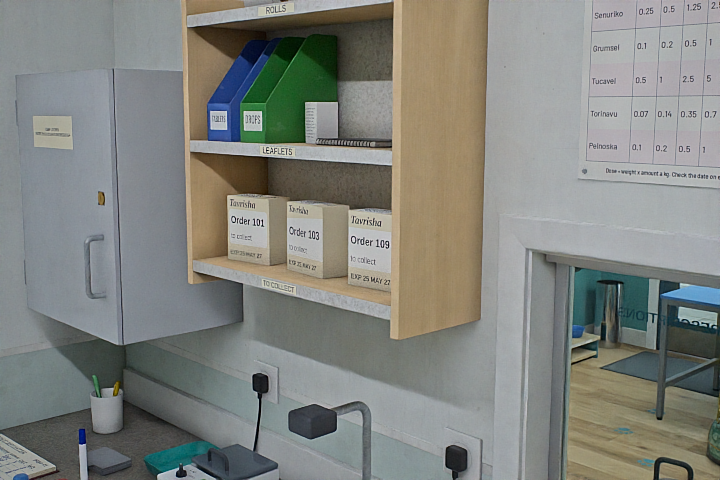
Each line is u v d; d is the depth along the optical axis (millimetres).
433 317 1376
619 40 1220
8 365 2190
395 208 1302
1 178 2127
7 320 2176
